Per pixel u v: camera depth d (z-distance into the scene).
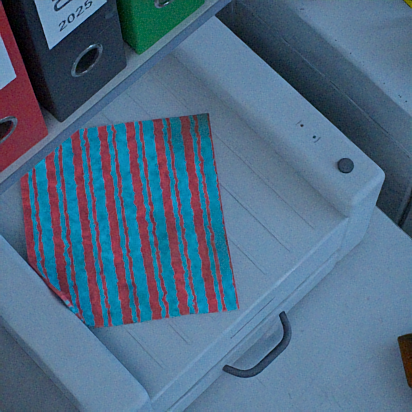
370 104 1.539
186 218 1.307
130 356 1.256
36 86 0.918
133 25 0.925
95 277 1.283
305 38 1.554
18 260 1.251
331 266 1.443
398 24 1.510
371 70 1.487
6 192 1.326
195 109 1.361
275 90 1.318
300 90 1.699
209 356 1.292
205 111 1.359
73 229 1.303
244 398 1.428
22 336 1.223
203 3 0.987
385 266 1.487
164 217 1.306
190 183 1.323
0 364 1.447
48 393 1.434
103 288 1.278
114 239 1.299
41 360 1.219
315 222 1.308
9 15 0.815
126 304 1.271
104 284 1.280
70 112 0.948
